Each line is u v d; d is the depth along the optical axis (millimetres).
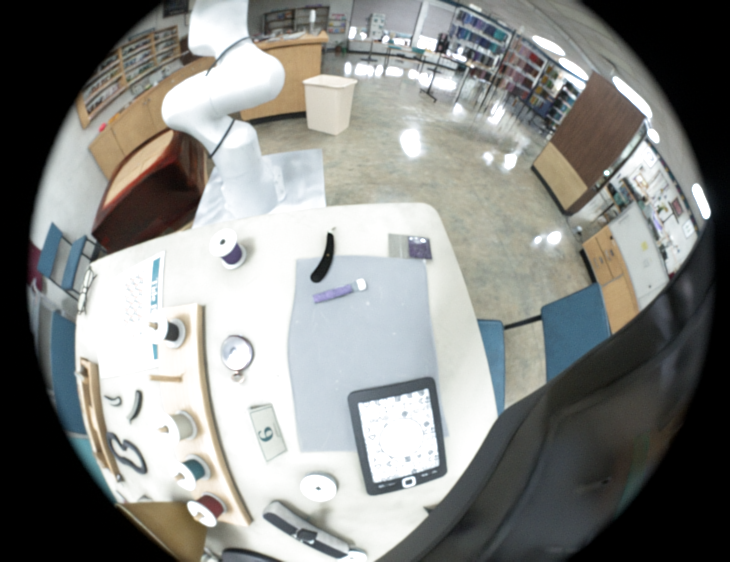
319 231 343
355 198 1352
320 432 221
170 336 197
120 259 252
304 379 248
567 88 1899
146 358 201
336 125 1559
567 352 356
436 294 325
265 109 1520
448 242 371
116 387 151
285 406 231
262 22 2489
